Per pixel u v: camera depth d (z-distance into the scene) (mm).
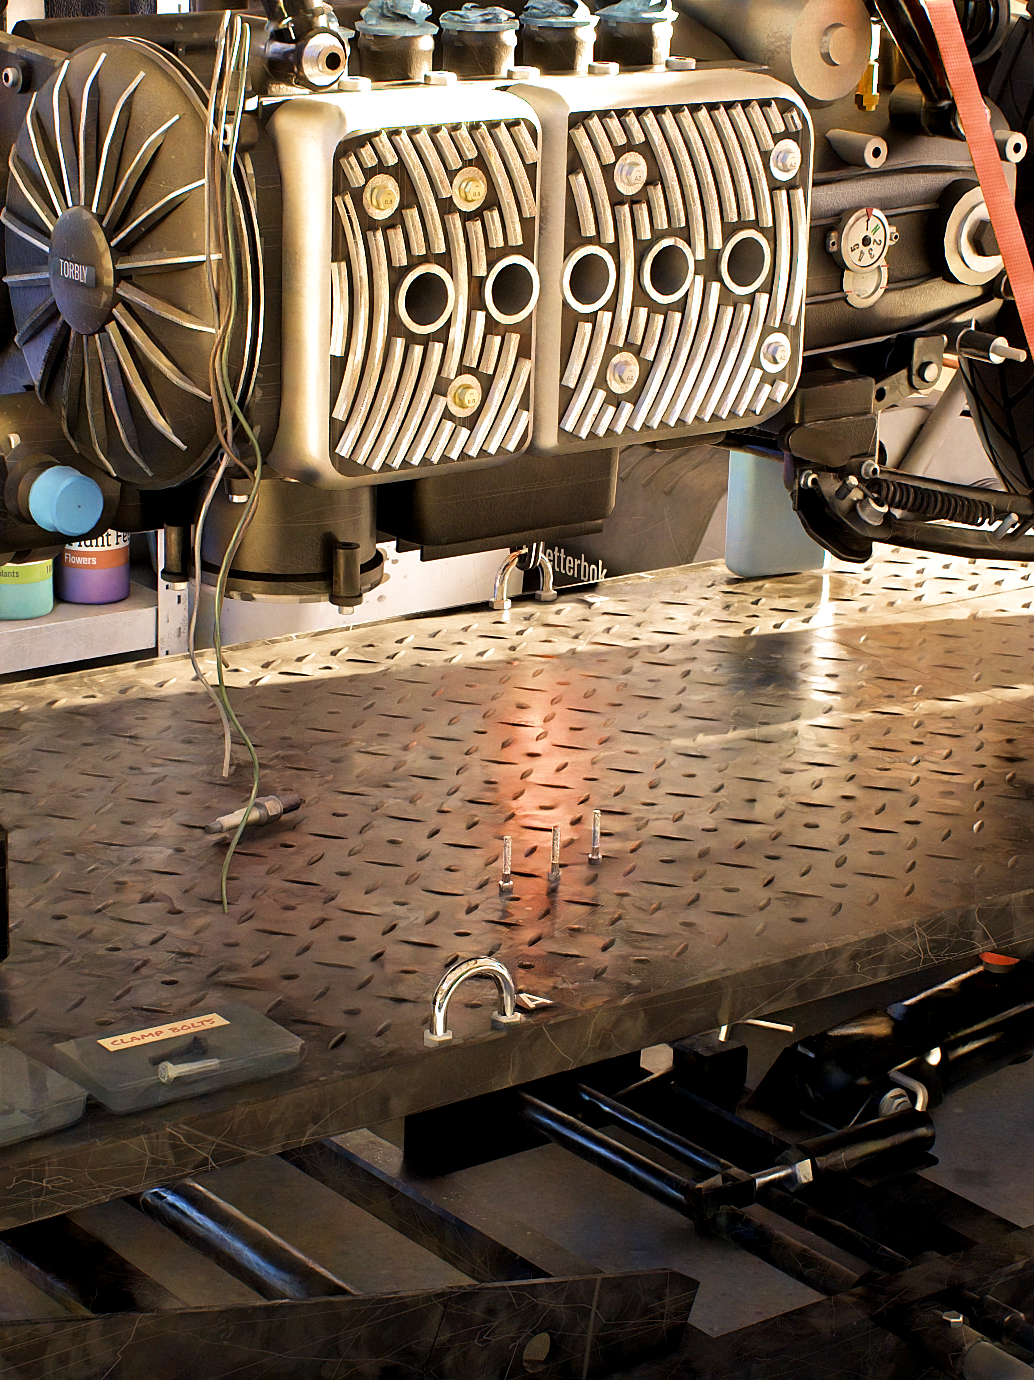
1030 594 2804
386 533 2154
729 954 2004
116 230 1844
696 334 1967
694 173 1935
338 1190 2469
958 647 2646
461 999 1925
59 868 2111
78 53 1886
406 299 1868
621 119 1892
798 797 2284
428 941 2010
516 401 1885
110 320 1856
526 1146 2533
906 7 2182
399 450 1845
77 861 2125
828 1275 2238
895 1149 2416
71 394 1907
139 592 3808
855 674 2566
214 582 2046
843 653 2620
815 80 2180
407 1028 1882
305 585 2033
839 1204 2425
